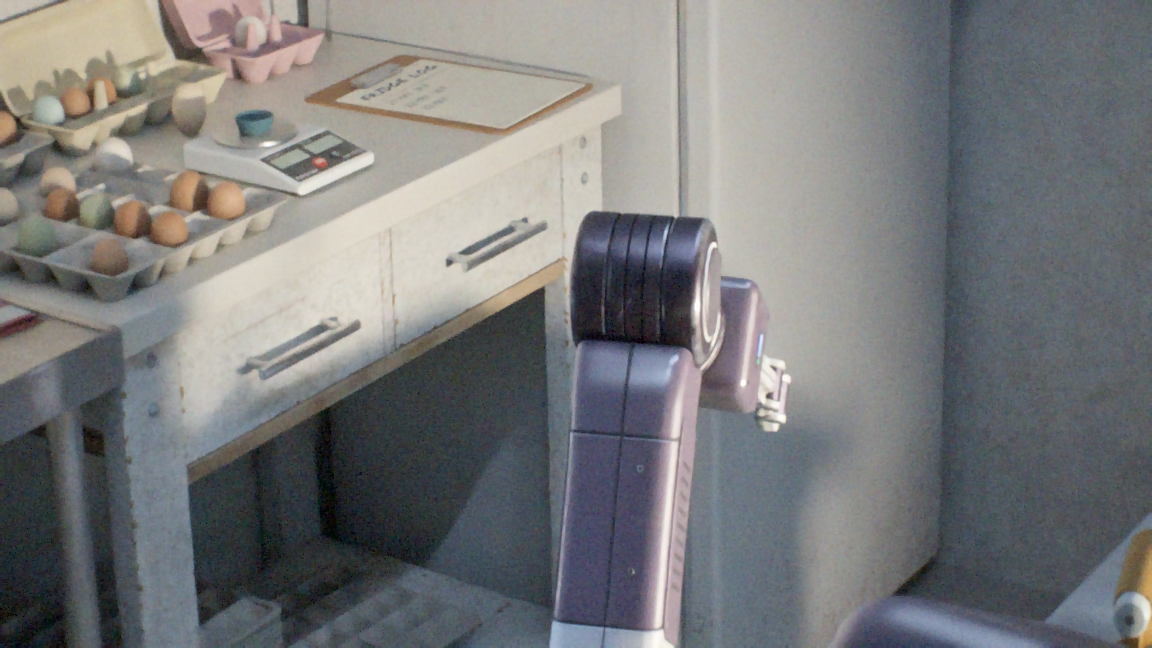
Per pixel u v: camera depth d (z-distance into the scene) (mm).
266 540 3820
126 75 3257
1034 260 3944
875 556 3920
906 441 3948
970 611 738
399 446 3800
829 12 3529
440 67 3427
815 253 3601
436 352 3707
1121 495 3959
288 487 3794
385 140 3159
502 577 3747
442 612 3564
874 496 3883
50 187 2892
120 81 3256
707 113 3319
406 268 3062
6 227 2810
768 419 1564
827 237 3624
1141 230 3821
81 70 3309
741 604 3579
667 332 1311
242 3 3550
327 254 2895
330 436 3933
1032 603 4050
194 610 2826
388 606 3585
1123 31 3753
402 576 3740
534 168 3254
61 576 2662
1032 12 3834
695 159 3349
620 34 3368
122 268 2673
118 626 3153
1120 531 3976
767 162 3447
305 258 2864
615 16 3365
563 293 3358
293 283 2889
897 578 4000
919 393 3961
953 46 3930
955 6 3910
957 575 4148
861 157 3675
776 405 1524
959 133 3964
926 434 4006
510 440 3667
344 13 3642
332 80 3405
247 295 2790
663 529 1289
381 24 3606
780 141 3468
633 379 1305
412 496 3811
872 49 3653
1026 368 4002
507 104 3264
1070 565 4047
